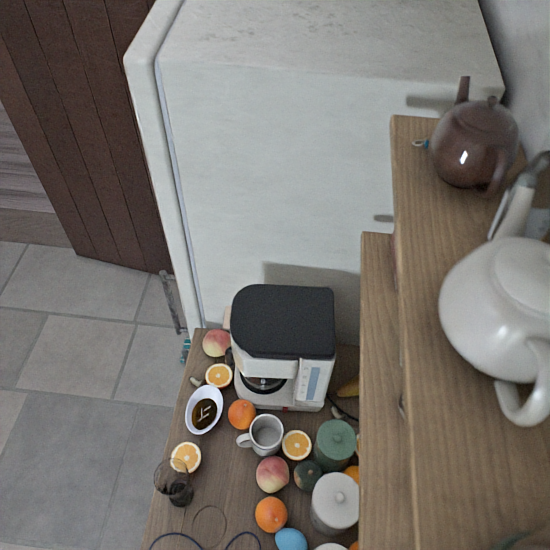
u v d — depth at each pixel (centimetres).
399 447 73.3
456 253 60.0
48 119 198.2
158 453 213.1
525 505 42.6
